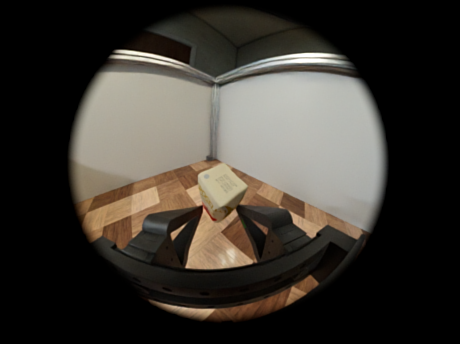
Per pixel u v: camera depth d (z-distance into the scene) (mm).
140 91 208
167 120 356
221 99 479
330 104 156
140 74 171
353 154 139
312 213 244
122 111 188
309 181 280
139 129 272
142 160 324
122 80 133
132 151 275
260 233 65
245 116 410
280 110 290
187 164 545
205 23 335
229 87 411
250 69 267
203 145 591
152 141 337
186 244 51
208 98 471
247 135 437
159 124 334
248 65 263
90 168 131
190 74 314
